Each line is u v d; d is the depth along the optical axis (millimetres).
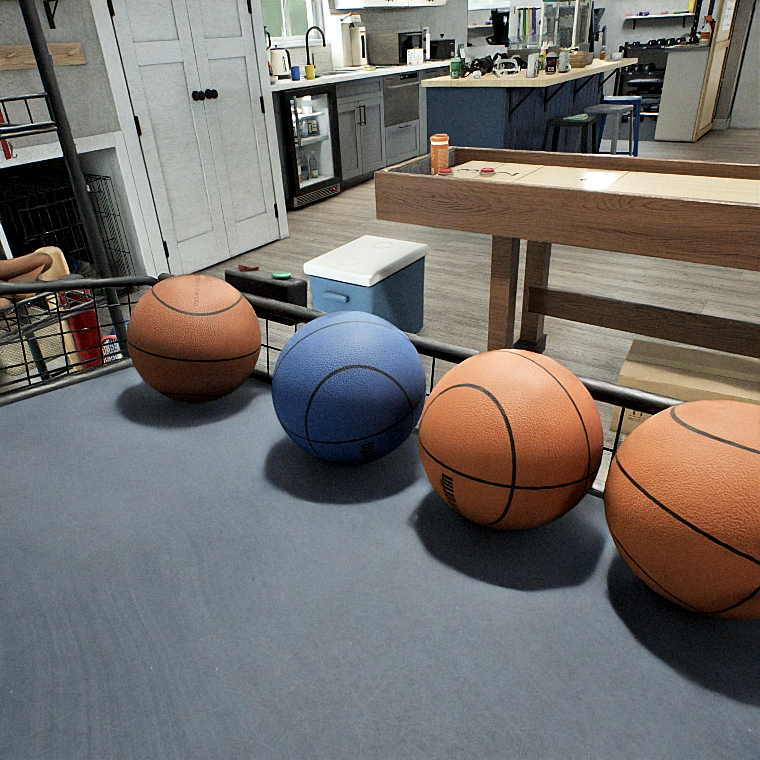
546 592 537
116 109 3020
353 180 5532
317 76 4833
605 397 627
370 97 5301
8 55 2564
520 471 525
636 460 493
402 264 2476
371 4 5425
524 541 604
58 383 897
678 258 1604
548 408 531
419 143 6113
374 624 494
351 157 5307
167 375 784
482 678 449
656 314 1948
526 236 1821
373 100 5345
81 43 2813
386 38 5758
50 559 549
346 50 5477
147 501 640
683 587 465
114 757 381
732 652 483
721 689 449
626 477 497
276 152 3952
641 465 486
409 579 545
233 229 3823
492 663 462
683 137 6576
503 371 554
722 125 7096
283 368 663
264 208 4007
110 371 960
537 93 4174
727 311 2832
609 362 2471
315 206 4953
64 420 803
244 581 534
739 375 1907
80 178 1027
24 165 3657
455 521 630
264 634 479
